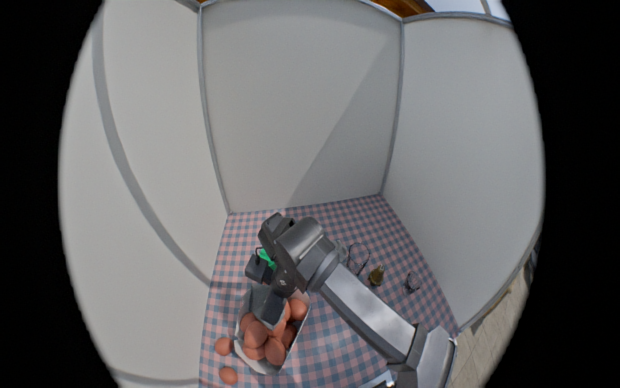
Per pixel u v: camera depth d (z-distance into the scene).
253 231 0.774
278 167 0.792
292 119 0.691
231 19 0.423
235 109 0.620
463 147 0.316
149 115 0.230
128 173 0.163
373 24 0.501
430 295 0.395
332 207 0.918
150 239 0.225
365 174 0.906
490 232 0.165
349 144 0.795
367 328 0.104
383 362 0.269
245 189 0.819
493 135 0.149
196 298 0.380
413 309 0.384
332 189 0.915
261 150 0.735
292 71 0.590
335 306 0.130
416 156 0.628
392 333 0.092
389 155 0.854
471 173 0.283
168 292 0.246
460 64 0.231
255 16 0.442
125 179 0.152
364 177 0.916
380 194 0.988
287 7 0.445
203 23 0.389
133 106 0.159
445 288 0.363
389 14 0.453
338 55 0.576
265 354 0.252
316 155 0.796
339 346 0.355
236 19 0.429
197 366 0.221
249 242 0.716
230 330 0.380
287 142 0.739
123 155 0.143
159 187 0.290
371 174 0.915
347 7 0.460
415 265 0.539
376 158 0.865
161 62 0.233
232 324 0.401
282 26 0.487
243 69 0.546
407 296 0.437
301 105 0.667
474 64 0.158
